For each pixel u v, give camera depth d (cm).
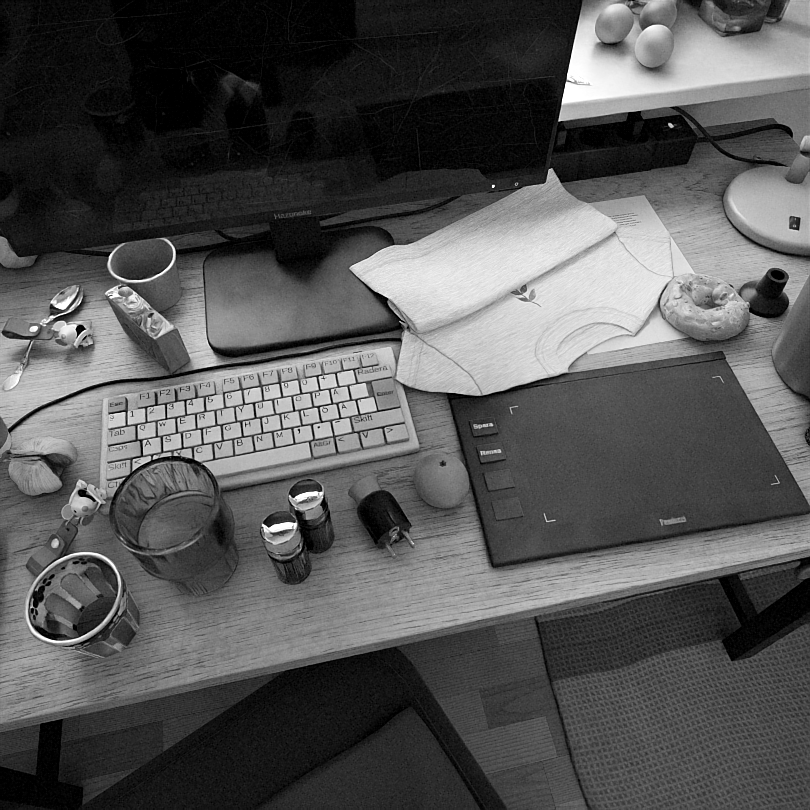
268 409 66.3
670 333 74.2
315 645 55.2
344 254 80.0
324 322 73.9
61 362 72.3
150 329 67.9
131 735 117.6
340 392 67.4
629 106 80.7
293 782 72.4
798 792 111.8
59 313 75.5
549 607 57.5
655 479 62.8
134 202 63.0
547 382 69.3
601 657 124.2
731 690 120.9
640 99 80.2
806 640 126.0
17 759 115.6
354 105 59.7
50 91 53.4
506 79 60.8
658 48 79.5
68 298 77.4
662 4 83.6
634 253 80.9
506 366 70.7
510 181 70.3
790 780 112.8
